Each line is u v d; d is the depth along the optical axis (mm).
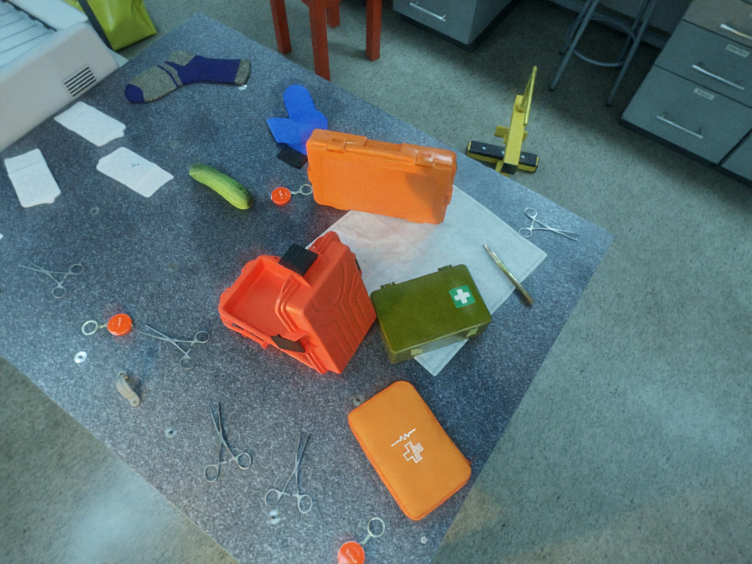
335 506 809
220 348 923
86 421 856
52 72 1120
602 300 1977
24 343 915
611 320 1939
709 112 2035
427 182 935
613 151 2334
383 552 781
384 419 829
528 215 1079
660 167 2300
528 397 1790
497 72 2551
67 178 1086
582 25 2198
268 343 916
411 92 2465
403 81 2498
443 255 1028
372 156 903
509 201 1099
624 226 2143
